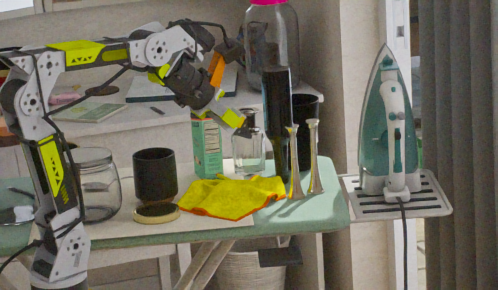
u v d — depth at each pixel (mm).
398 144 2523
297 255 2512
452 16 2617
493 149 2618
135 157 2583
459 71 2646
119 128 3696
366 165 2635
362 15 3759
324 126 4014
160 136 3750
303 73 4138
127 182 2724
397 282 3945
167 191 2557
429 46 2772
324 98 3976
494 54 2491
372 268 3975
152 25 2369
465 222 2736
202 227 2451
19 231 2499
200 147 2661
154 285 4372
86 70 4141
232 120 2354
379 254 3970
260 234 2456
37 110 2188
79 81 4144
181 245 3877
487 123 2602
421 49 2775
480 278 2691
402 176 2555
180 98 2393
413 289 3979
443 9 2681
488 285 2695
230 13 4220
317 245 3994
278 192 2576
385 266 3985
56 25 4080
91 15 4101
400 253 3936
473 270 2766
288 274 4332
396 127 2510
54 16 4071
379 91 2581
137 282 4353
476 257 2682
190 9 4181
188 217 2506
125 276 4352
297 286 4252
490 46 2560
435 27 2695
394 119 2500
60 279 2285
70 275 2290
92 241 2447
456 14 2615
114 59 2257
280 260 2495
